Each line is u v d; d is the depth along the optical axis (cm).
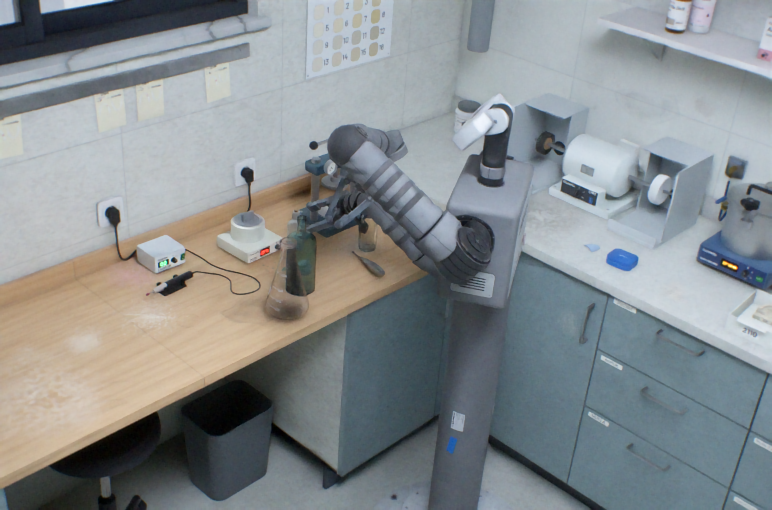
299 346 314.0
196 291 285.1
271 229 319.3
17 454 222.8
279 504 324.4
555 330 307.6
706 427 279.5
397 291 302.2
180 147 297.5
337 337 297.7
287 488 331.0
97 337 262.8
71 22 263.0
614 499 314.2
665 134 327.6
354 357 299.9
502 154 238.8
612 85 335.6
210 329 269.4
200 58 287.5
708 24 296.8
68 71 256.1
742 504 279.6
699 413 279.6
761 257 287.1
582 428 313.6
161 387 246.6
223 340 265.4
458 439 279.2
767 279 283.2
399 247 289.8
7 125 252.6
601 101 340.9
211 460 312.9
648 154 334.8
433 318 324.1
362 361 304.0
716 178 319.9
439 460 287.6
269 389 335.8
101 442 262.8
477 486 291.5
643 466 300.9
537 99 338.3
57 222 276.4
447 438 281.2
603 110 341.5
